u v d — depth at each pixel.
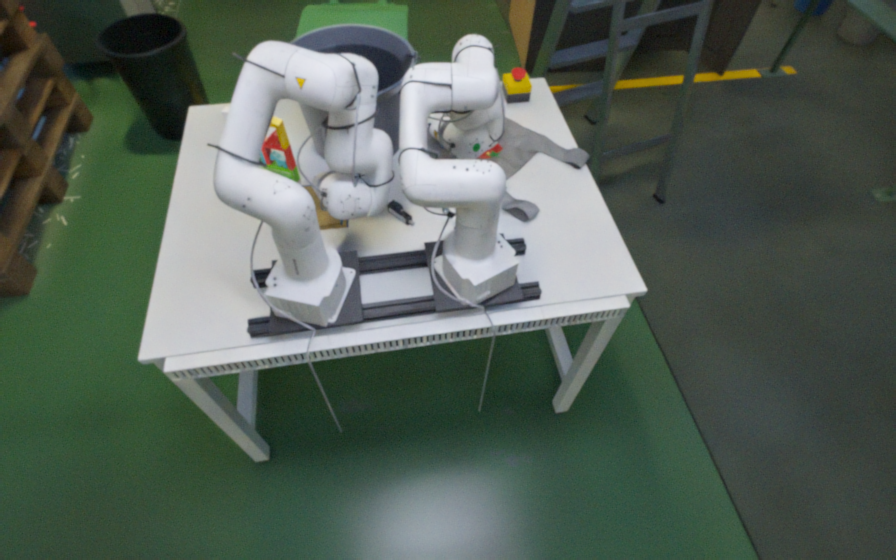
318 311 0.915
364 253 1.110
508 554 1.437
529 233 1.155
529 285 1.032
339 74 0.750
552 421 1.667
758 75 2.879
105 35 2.157
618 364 1.794
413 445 1.610
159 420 1.639
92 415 1.644
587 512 1.507
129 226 2.115
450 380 1.743
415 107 0.846
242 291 1.044
